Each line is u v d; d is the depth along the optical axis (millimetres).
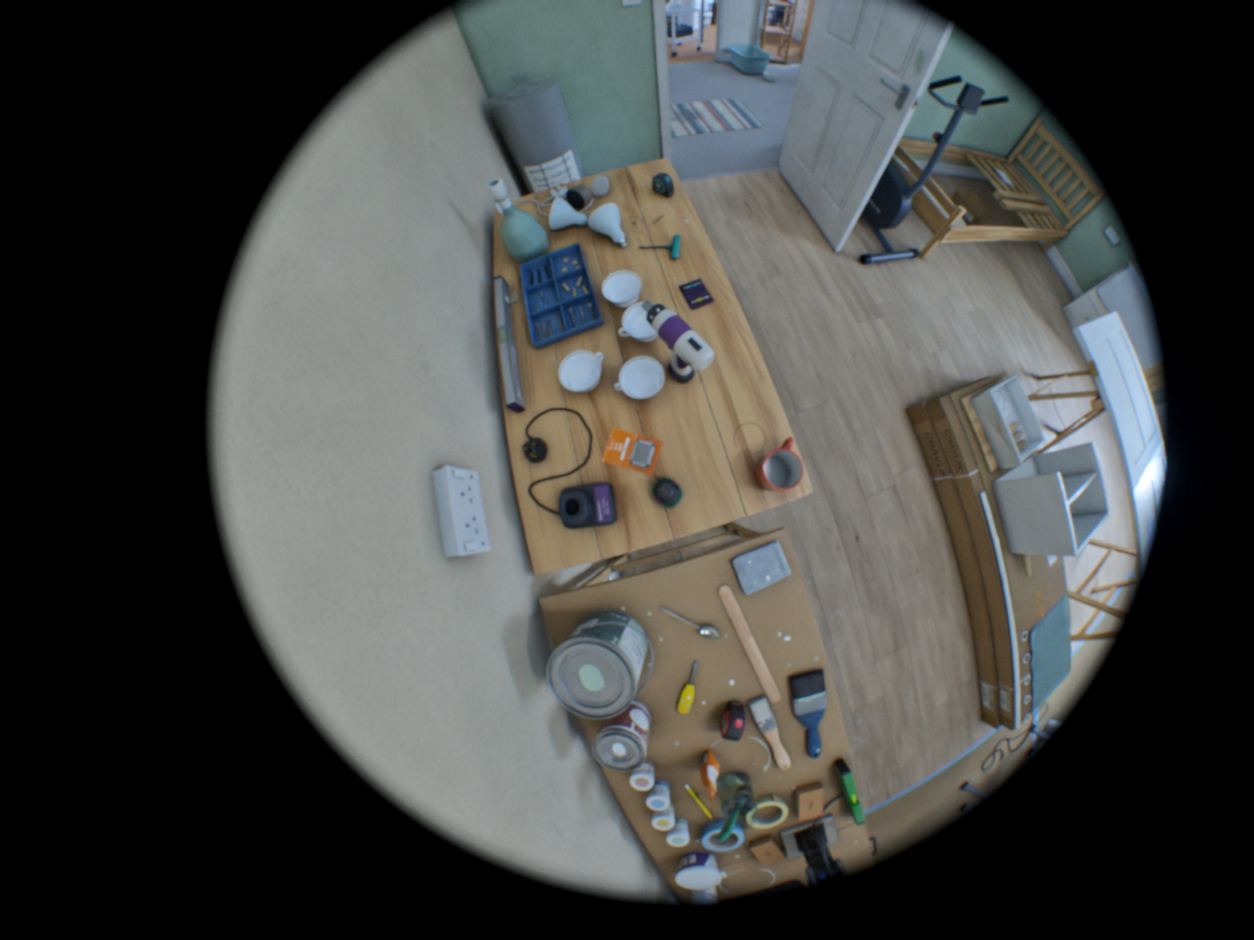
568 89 1112
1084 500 884
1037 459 1147
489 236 905
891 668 1185
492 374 766
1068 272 1739
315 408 252
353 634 214
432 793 179
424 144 519
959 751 998
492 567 533
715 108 2222
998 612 1036
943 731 1054
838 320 1638
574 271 804
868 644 1224
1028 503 958
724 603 611
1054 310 1729
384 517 326
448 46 563
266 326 184
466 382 631
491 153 1004
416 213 503
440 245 597
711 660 583
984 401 1154
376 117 330
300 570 182
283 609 146
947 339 1621
